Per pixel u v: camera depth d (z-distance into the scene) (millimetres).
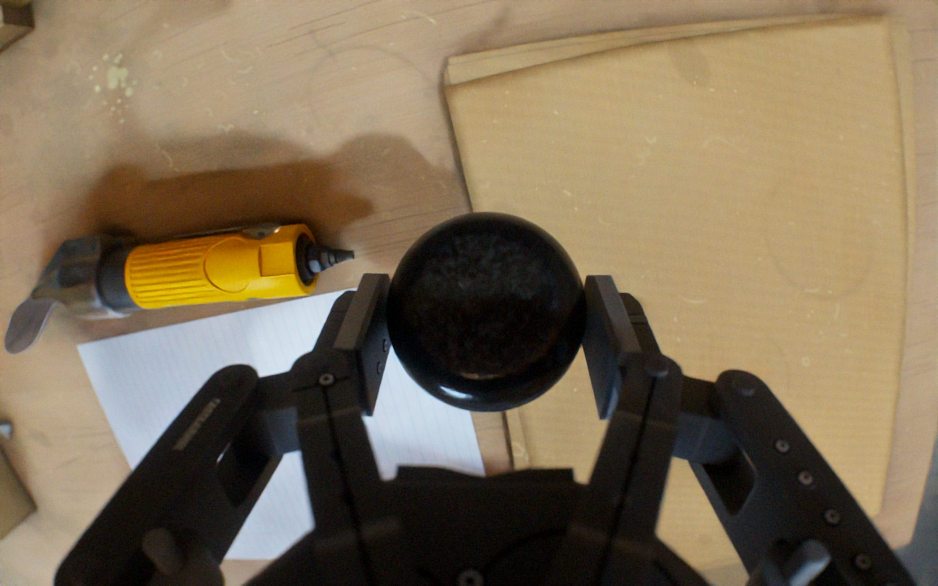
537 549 69
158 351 319
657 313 269
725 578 336
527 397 126
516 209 260
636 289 266
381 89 260
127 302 267
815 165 238
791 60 224
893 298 253
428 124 264
